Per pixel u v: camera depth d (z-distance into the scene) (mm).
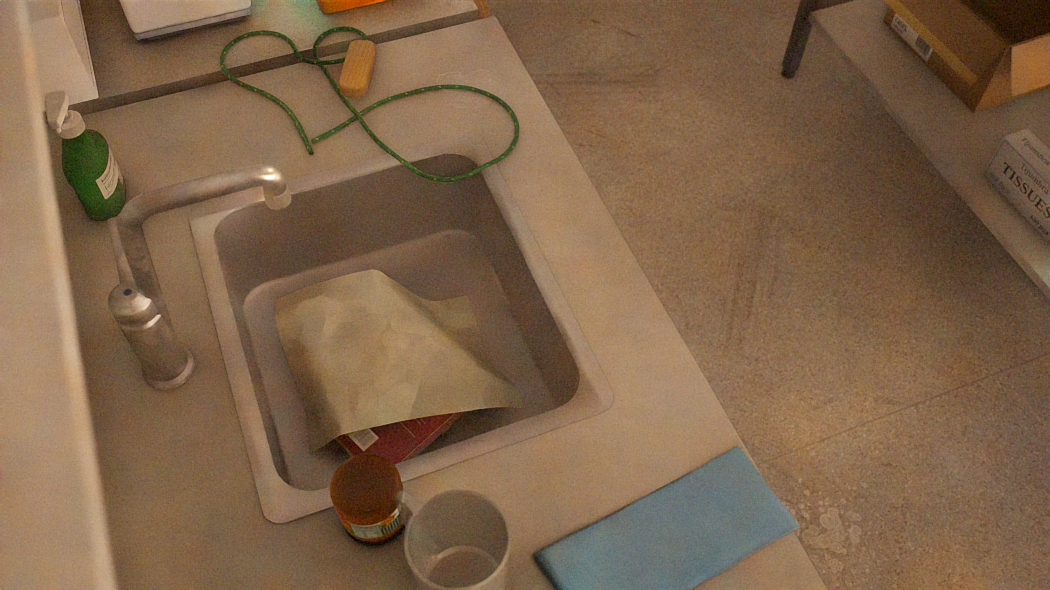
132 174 1202
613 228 1167
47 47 1194
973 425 2039
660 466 985
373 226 1291
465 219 1335
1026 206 2060
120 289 929
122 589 901
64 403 374
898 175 2453
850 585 1834
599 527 943
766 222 2353
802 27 2512
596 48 2712
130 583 905
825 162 2474
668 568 918
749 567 925
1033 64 2141
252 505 952
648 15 2801
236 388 1026
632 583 909
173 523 940
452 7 1402
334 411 1112
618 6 2822
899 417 2047
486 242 1310
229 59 1328
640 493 968
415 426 1120
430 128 1259
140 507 948
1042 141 2218
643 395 1033
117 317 929
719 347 2140
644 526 944
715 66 2678
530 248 1144
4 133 457
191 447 987
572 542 933
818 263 2283
